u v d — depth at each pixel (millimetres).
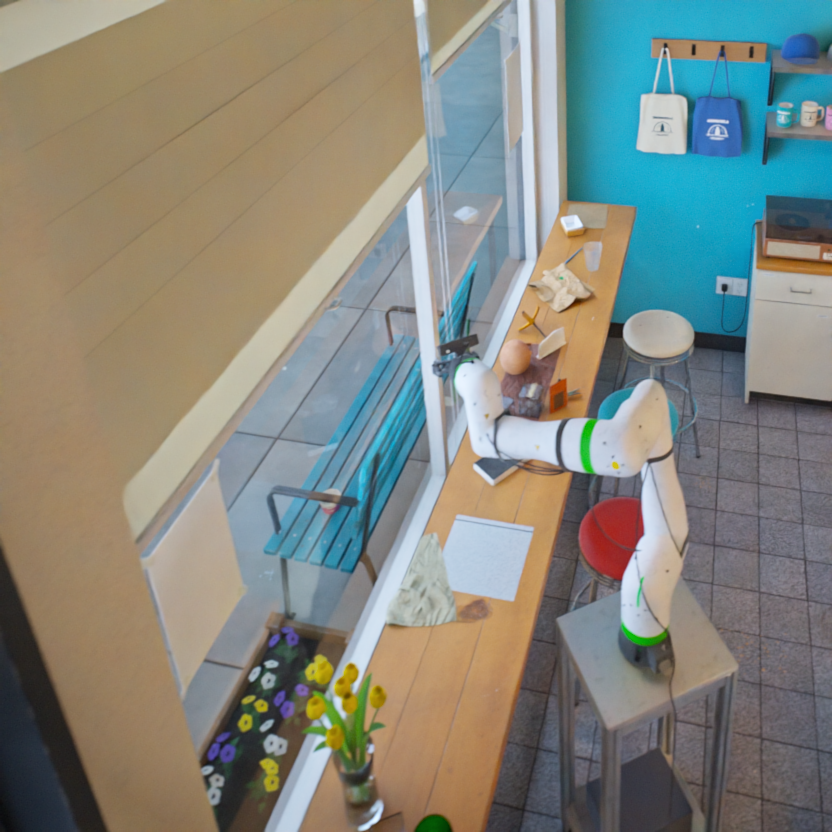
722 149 4531
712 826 2581
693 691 2273
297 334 1984
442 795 1996
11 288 1075
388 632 2373
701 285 4947
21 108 1176
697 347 5116
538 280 3936
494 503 2773
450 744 2099
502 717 2154
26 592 1133
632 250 4958
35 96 1199
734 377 4862
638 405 2199
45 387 1141
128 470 1438
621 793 2678
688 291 4982
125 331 1408
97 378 1351
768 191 4625
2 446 1078
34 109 1198
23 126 1182
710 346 5090
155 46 1441
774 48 4314
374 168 2369
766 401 4679
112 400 1388
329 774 2044
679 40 4389
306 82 1960
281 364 1912
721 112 4450
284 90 1865
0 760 1219
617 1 4400
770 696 3220
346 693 1792
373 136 2348
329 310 2105
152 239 1461
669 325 4105
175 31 1490
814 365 4454
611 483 4181
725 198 4698
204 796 1589
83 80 1286
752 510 4009
